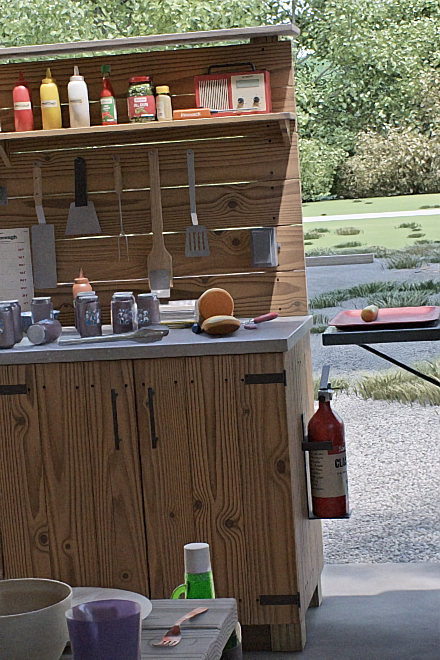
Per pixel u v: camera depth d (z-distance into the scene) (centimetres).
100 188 475.2
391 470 674.9
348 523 579.1
